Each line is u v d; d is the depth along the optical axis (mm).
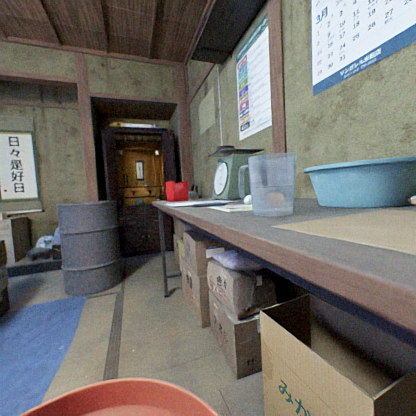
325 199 559
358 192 487
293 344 513
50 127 2810
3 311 1467
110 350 1079
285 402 555
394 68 636
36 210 2751
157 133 2760
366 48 701
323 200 569
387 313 131
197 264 1204
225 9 1180
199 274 1213
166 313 1384
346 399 399
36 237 2800
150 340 1136
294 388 521
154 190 3069
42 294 1761
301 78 964
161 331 1205
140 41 2269
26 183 2715
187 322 1276
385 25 648
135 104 2659
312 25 888
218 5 1152
